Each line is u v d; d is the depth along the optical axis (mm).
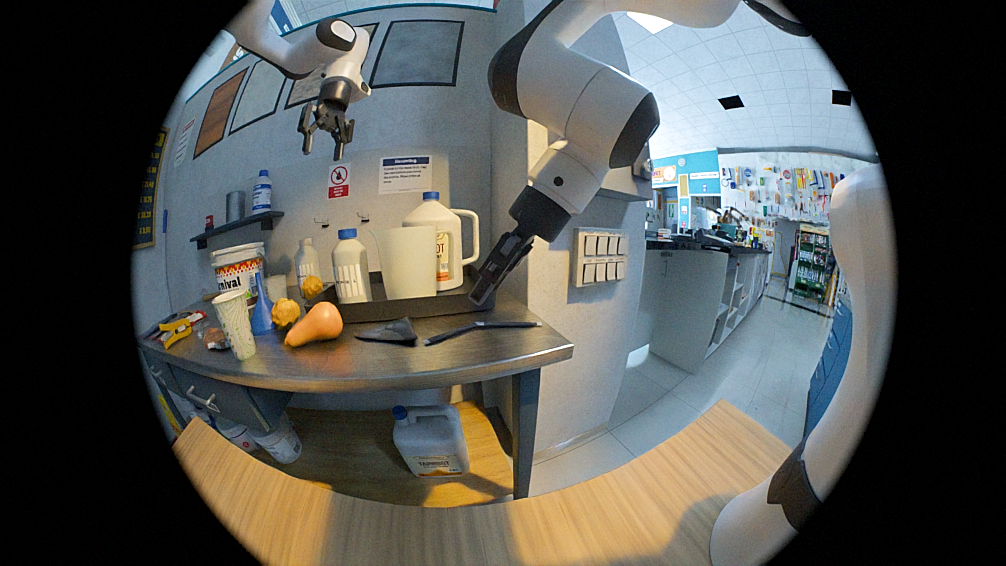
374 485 441
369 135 637
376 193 689
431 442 506
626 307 775
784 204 2581
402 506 134
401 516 120
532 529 125
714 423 208
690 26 69
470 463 637
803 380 559
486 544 104
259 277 258
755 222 3662
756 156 3025
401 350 288
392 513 120
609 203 646
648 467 181
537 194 250
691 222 6038
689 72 1876
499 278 258
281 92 352
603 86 124
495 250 242
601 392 850
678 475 150
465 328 361
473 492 508
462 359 279
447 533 112
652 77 2459
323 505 87
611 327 765
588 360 759
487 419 886
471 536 113
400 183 715
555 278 626
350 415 754
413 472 527
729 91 1754
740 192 3934
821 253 1634
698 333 1251
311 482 319
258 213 419
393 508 127
